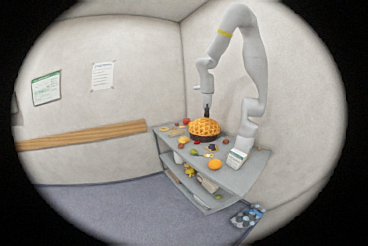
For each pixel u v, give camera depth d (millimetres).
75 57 320
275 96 312
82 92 488
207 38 534
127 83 700
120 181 800
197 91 861
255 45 144
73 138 471
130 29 484
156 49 722
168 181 953
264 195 272
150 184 874
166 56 800
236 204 420
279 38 130
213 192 419
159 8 352
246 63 209
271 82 309
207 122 576
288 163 220
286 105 262
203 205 451
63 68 283
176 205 546
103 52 471
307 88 130
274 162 311
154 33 630
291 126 243
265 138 395
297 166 157
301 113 185
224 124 679
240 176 248
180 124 961
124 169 831
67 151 424
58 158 328
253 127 294
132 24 458
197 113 933
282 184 193
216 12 285
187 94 1003
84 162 547
